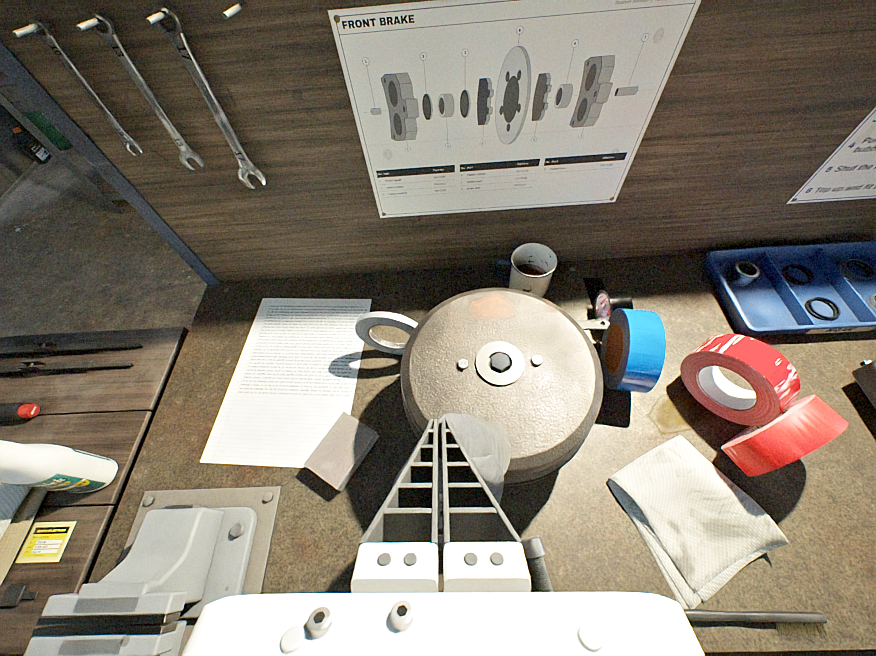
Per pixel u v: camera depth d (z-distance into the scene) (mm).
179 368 692
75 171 2136
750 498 496
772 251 716
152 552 458
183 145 510
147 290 2019
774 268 693
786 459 443
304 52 438
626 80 473
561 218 668
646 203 644
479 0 400
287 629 91
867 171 598
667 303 698
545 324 501
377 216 654
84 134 513
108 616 384
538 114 507
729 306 668
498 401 447
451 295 742
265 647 88
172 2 396
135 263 2139
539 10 409
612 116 512
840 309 663
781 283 680
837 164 585
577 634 90
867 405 574
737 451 488
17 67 441
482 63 452
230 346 711
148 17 371
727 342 523
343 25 417
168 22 411
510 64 454
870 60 460
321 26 417
